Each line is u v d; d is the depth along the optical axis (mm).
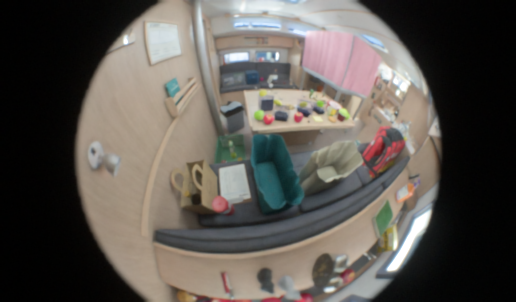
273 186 795
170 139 504
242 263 226
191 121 788
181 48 434
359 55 586
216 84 1701
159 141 407
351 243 222
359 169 851
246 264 224
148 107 310
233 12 666
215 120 1399
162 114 423
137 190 233
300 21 850
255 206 711
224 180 823
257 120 836
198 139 916
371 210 277
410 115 674
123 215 129
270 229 302
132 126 228
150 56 200
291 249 250
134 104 219
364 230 237
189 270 184
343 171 747
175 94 490
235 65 1967
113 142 137
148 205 264
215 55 1507
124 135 189
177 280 139
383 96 1443
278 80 2221
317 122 840
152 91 314
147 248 163
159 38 184
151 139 348
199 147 924
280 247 257
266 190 778
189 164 649
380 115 827
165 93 423
